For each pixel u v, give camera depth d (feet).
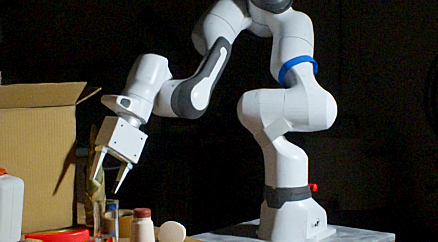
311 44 9.147
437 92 14.187
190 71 17.773
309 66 9.002
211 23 9.132
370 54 15.207
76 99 8.522
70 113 8.558
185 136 15.603
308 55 9.040
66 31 16.385
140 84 8.627
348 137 13.591
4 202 7.612
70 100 8.499
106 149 8.449
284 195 8.781
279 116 8.743
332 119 8.756
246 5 9.471
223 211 17.981
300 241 8.799
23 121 8.327
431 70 13.871
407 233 14.062
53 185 8.520
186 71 17.727
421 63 14.397
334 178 13.695
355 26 15.428
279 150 8.770
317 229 9.033
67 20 16.381
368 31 15.210
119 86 17.011
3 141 8.242
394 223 14.737
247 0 9.367
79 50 16.541
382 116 15.082
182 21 17.600
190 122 15.929
